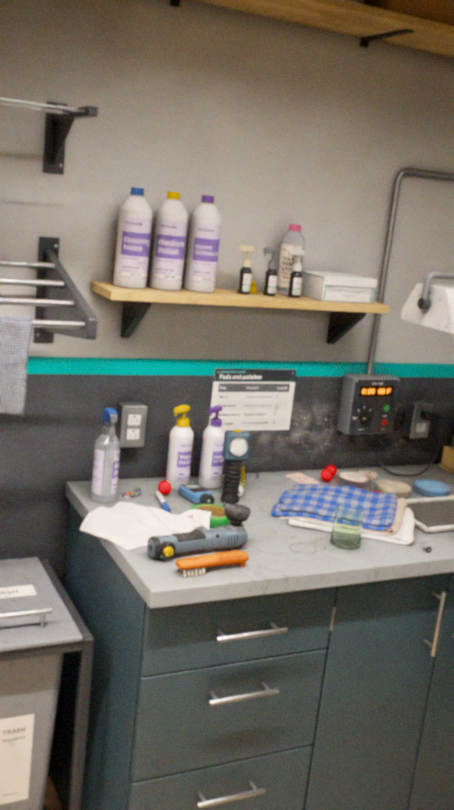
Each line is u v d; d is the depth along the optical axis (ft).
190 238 7.028
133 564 5.912
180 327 7.485
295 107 7.417
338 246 7.965
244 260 7.225
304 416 8.292
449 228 8.462
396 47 7.689
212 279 7.101
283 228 7.670
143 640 5.802
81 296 6.063
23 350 5.660
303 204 7.694
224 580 5.821
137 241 6.722
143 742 5.978
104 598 6.543
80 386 7.228
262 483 7.912
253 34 7.085
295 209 7.672
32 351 6.973
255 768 6.494
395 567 6.416
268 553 6.350
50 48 6.433
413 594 6.739
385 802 7.229
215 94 7.078
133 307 6.968
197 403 7.750
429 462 9.146
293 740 6.588
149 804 6.143
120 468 7.588
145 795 6.106
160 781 6.132
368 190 7.949
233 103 7.165
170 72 6.870
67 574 7.479
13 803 6.453
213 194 7.298
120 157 6.873
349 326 7.858
